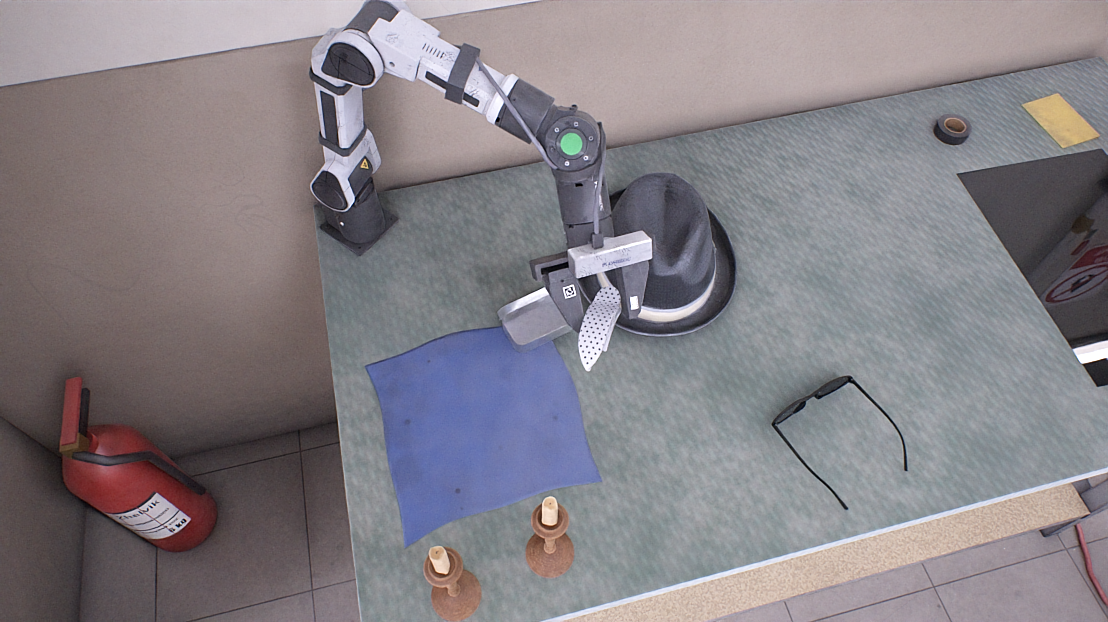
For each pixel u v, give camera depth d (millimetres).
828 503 979
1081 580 1702
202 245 1268
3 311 1279
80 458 1337
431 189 1256
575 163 844
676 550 947
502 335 1109
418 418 1039
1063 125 1335
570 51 1126
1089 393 1063
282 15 964
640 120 1283
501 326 1117
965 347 1101
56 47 925
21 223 1134
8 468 1517
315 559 1721
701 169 1281
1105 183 1268
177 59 980
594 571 933
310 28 989
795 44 1228
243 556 1724
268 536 1748
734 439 1025
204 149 1106
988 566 1717
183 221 1212
